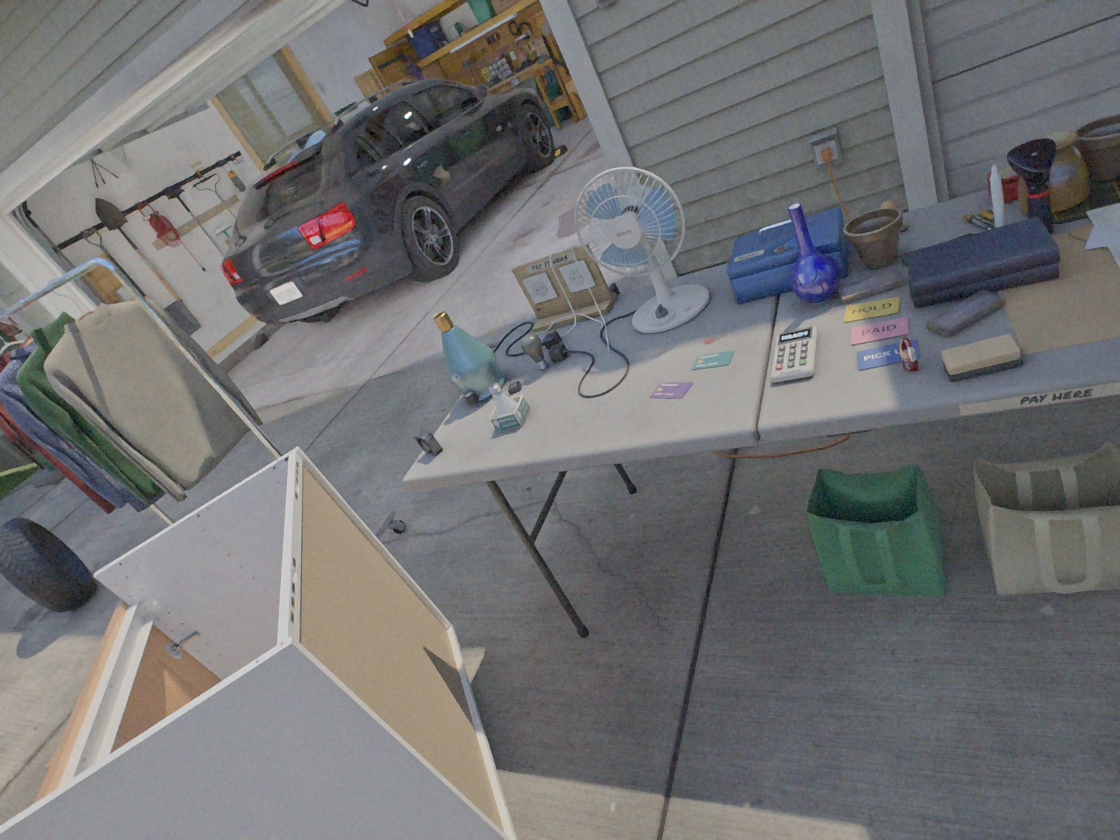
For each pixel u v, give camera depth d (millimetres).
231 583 1811
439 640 1963
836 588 1700
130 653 1635
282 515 1787
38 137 4228
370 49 9725
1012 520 1390
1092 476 1430
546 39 9146
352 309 6749
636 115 2968
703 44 2708
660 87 2870
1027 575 1446
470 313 4901
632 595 2015
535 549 1807
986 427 1910
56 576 3607
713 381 1363
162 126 6372
